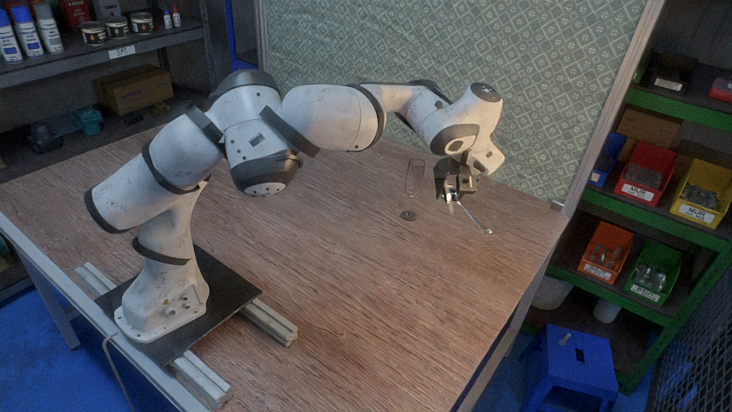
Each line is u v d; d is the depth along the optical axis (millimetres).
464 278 1335
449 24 1605
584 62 1398
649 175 1698
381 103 789
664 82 1417
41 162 2091
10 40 1796
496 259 1412
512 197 1696
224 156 787
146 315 1019
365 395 1016
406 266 1359
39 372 1915
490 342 1157
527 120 1594
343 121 728
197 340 1046
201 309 1106
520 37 1479
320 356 1089
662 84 1423
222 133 734
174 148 721
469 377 1071
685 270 1952
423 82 944
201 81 3170
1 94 2222
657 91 1418
